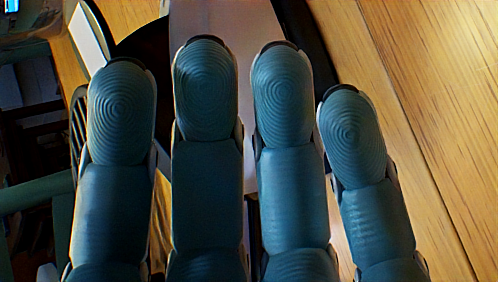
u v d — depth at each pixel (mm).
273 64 167
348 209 165
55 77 4551
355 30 302
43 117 4550
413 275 159
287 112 170
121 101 166
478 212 257
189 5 318
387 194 164
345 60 312
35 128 3074
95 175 172
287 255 171
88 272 166
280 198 174
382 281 158
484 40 240
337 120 157
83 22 303
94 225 170
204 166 178
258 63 169
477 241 260
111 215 170
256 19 320
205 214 177
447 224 273
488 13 237
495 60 237
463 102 254
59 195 928
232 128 182
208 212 177
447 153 266
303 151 175
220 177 179
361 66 303
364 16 295
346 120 156
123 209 171
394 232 163
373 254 162
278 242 173
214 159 179
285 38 326
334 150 160
